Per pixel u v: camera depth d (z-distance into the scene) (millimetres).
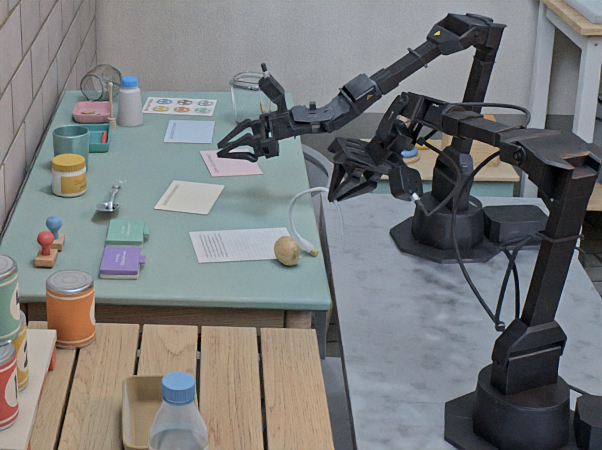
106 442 1513
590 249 3608
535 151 1472
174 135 2570
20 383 1547
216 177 2334
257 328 1901
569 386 1684
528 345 1567
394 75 2098
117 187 2275
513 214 2236
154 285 1891
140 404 1586
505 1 3643
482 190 3484
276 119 2119
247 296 1848
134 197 2244
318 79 3785
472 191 3488
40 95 2611
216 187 2277
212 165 2391
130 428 1529
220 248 2015
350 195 1867
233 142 2126
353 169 1820
